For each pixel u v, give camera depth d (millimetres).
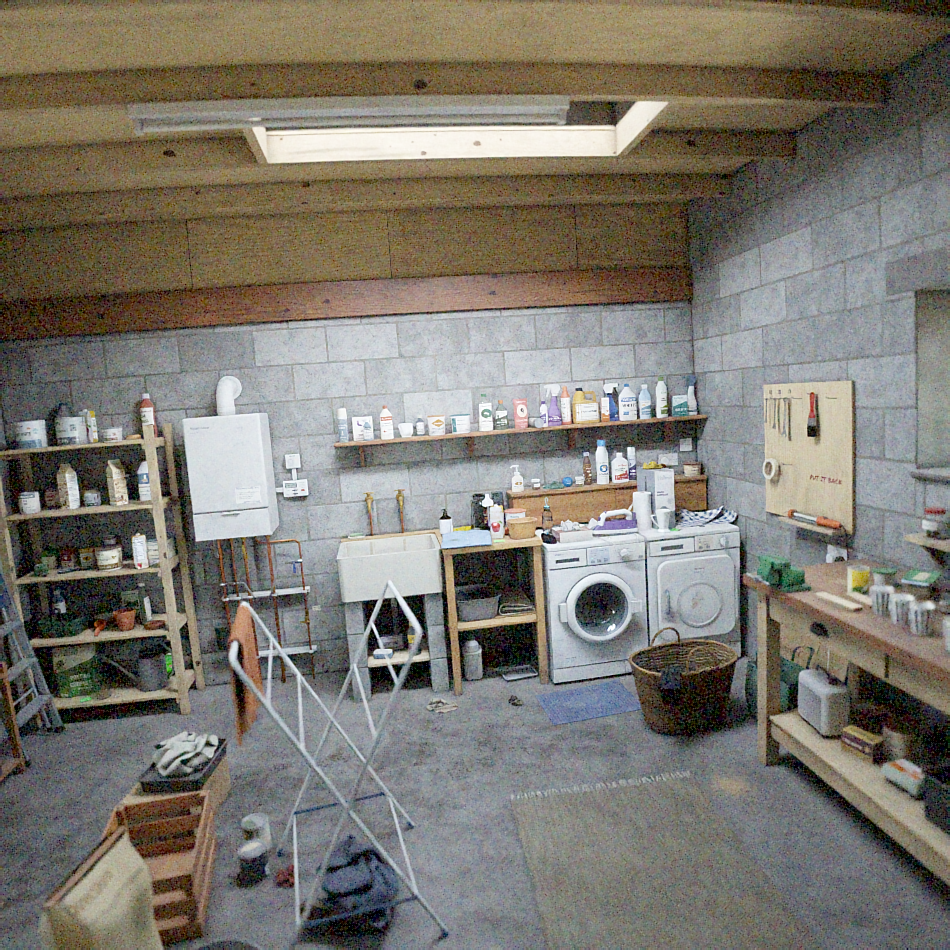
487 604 3876
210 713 3742
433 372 4143
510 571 4349
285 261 3938
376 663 3782
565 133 2943
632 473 4303
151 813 2470
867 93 2498
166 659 3977
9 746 3440
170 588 3660
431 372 4141
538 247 4153
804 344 3211
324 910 2051
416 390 4139
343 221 3963
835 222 2899
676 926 1991
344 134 2805
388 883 2165
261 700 1807
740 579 4020
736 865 2239
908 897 2009
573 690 3731
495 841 2487
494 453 4253
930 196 2369
